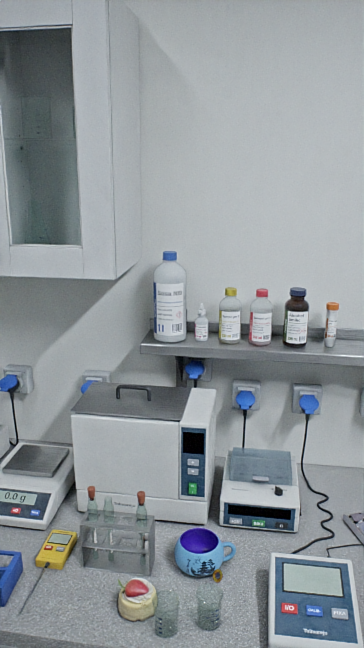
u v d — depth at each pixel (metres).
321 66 1.255
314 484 1.465
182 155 1.367
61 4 1.039
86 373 1.551
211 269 1.444
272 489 1.301
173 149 1.366
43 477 1.375
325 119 1.289
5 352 1.619
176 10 1.267
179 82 1.315
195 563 1.110
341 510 1.354
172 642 0.976
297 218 1.369
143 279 1.482
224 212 1.394
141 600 1.018
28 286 1.542
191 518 1.287
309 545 1.223
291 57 1.259
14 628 1.001
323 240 1.376
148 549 1.114
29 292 1.547
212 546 1.201
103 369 1.584
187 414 1.252
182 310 1.378
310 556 1.098
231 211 1.390
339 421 1.518
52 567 1.152
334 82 1.261
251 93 1.297
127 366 1.569
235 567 1.163
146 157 1.382
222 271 1.441
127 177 1.258
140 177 1.390
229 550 1.215
